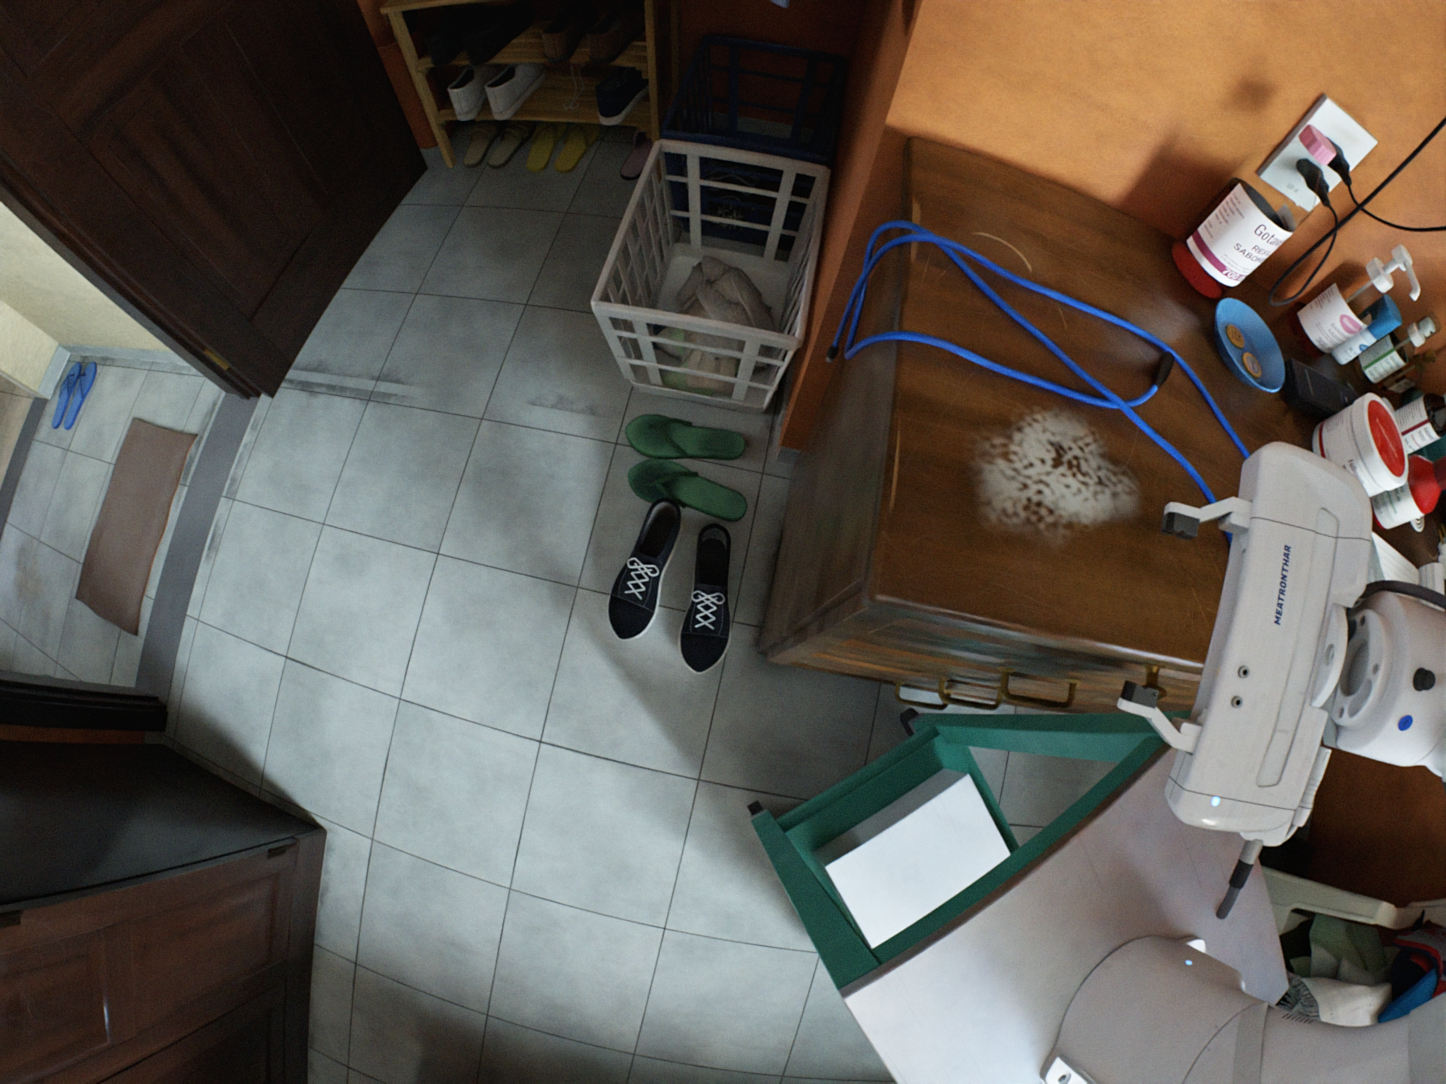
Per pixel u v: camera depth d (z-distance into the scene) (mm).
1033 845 417
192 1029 585
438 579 1245
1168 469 385
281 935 901
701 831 1129
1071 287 424
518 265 1450
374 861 1088
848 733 1180
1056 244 436
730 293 1245
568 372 1370
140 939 525
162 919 582
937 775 937
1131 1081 249
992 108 425
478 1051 982
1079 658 506
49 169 495
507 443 1324
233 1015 705
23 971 293
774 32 1217
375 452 1317
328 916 1047
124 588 1211
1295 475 213
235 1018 709
